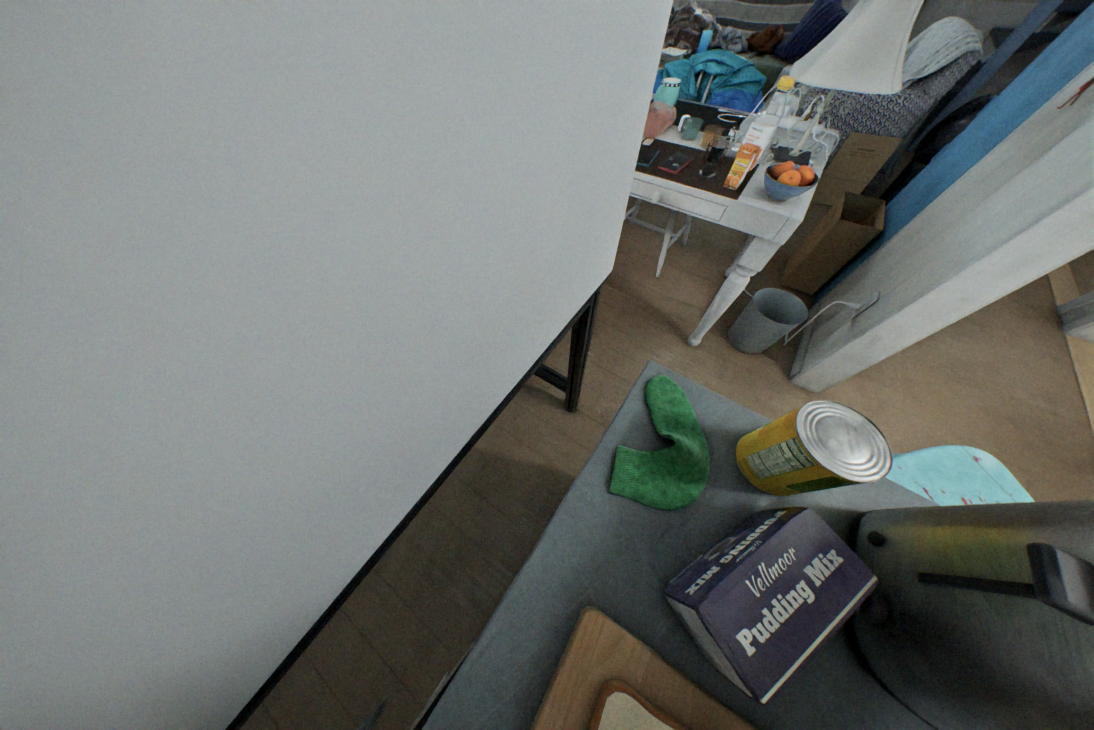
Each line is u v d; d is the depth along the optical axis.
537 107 0.237
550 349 0.617
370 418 0.252
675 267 1.873
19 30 0.076
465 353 0.326
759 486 0.319
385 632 0.951
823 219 1.640
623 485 0.322
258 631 0.267
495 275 0.301
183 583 0.186
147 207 0.106
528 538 1.086
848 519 0.307
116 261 0.106
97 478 0.129
